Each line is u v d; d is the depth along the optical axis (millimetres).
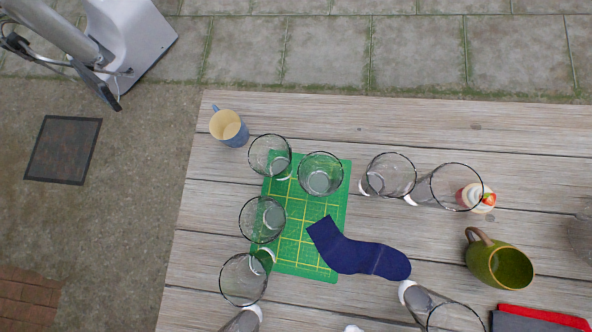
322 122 585
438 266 487
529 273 409
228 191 573
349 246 513
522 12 1421
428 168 533
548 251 471
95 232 1418
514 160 516
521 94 1313
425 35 1461
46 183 1531
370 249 504
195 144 612
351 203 534
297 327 492
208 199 574
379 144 567
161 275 1317
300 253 520
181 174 1438
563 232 475
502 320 438
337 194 539
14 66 1786
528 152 517
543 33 1378
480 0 1471
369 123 571
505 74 1350
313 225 528
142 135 1529
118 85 1519
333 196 539
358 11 1551
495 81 1347
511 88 1328
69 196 1491
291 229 534
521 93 1314
